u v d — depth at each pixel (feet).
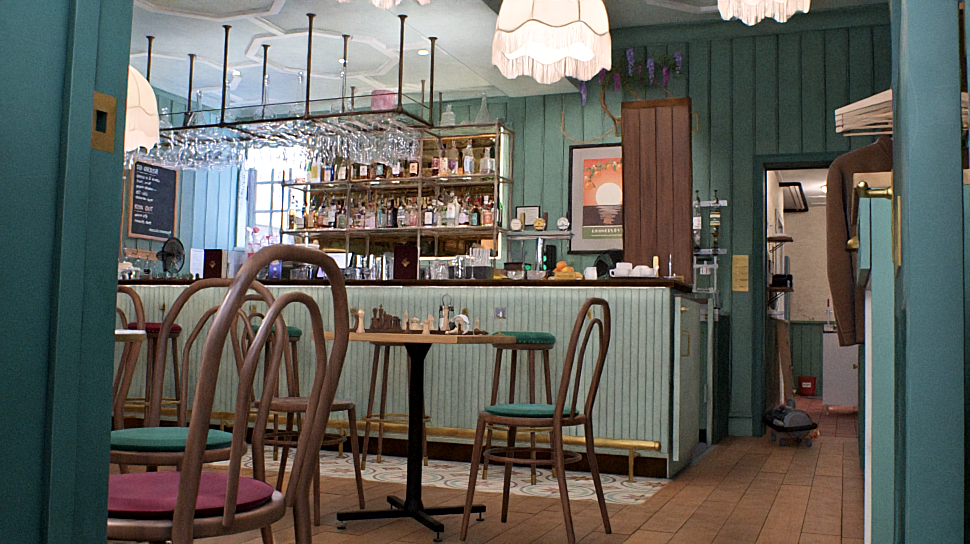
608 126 24.287
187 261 26.558
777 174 31.302
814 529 11.540
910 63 2.569
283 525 11.127
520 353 16.605
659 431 15.548
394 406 17.476
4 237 3.139
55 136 3.348
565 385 10.157
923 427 2.491
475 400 16.856
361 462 15.670
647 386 15.678
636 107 17.595
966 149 9.145
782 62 22.694
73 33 3.386
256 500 4.832
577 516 12.136
